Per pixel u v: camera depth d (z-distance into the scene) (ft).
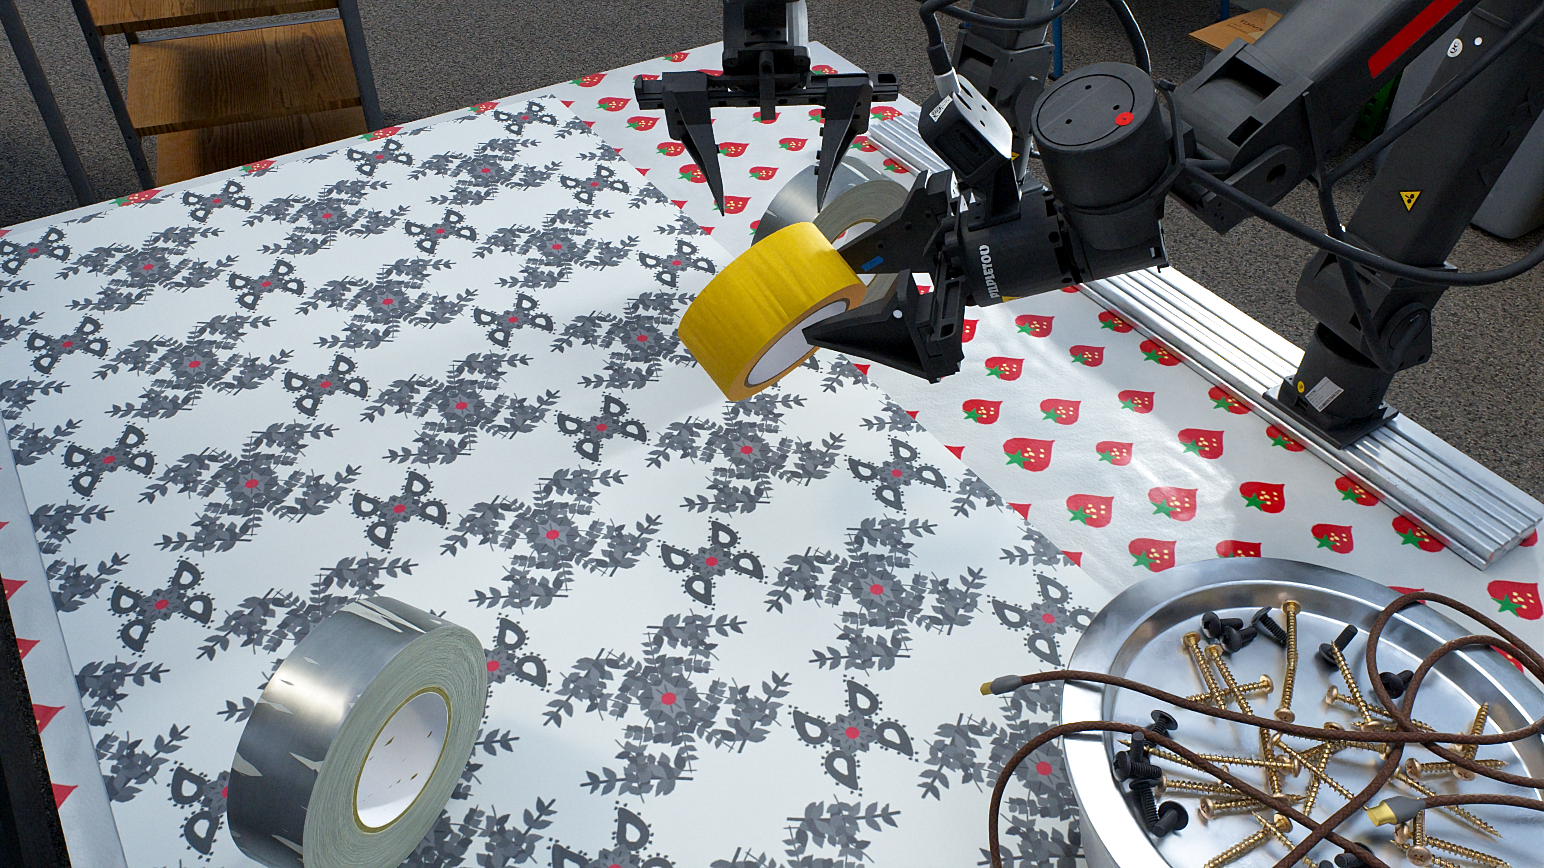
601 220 3.564
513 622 2.430
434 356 3.066
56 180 9.038
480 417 2.895
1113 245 2.046
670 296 3.284
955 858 2.067
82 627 2.398
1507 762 1.878
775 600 2.488
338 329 3.142
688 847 2.071
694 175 3.786
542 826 2.095
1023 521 2.673
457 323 3.172
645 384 3.001
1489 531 2.598
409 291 3.275
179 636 2.386
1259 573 2.106
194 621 2.415
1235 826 1.786
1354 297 2.202
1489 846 1.770
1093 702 1.894
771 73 2.460
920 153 3.804
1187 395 3.025
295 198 3.620
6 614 5.957
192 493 2.683
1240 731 1.910
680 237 3.505
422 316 3.192
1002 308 3.287
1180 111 2.099
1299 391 2.841
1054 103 1.963
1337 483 2.797
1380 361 2.303
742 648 2.393
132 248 3.402
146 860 2.033
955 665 2.373
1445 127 2.349
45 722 2.240
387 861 1.978
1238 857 1.748
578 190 3.689
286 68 8.680
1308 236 1.921
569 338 3.134
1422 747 1.895
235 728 2.230
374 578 2.509
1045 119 1.953
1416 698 1.965
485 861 2.044
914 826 2.110
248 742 1.745
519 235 3.495
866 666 2.367
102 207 3.573
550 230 3.518
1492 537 2.589
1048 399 3.002
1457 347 7.851
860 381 3.028
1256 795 1.777
